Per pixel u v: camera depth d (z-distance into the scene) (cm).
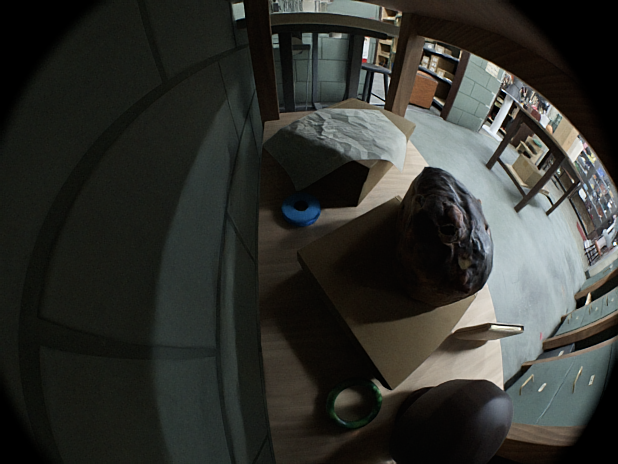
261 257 31.0
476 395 10.7
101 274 7.0
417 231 17.0
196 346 16.8
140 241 10.9
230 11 18.2
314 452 17.9
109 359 6.2
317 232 32.8
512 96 85.5
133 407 6.4
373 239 25.2
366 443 18.1
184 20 7.5
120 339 7.6
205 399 15.4
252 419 26.6
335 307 21.5
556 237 80.3
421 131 127.2
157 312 12.0
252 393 30.6
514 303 61.6
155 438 6.7
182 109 14.9
